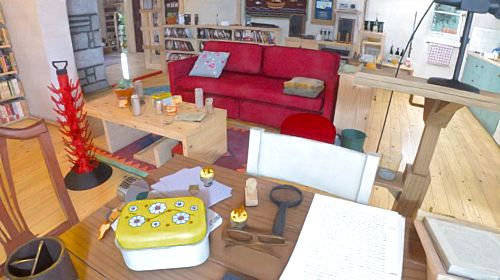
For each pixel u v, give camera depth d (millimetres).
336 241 542
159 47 5011
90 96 3869
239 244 517
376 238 548
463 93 518
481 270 338
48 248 402
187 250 464
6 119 2809
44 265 377
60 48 2599
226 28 4501
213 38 4510
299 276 464
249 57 3234
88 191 1825
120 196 591
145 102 2293
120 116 2085
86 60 3726
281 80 3172
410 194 887
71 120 1747
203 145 2068
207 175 692
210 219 607
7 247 640
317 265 487
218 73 3160
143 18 4922
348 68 2426
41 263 368
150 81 4669
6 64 2672
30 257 384
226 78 3190
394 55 4906
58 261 356
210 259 509
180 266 479
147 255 451
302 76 3049
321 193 1940
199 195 679
